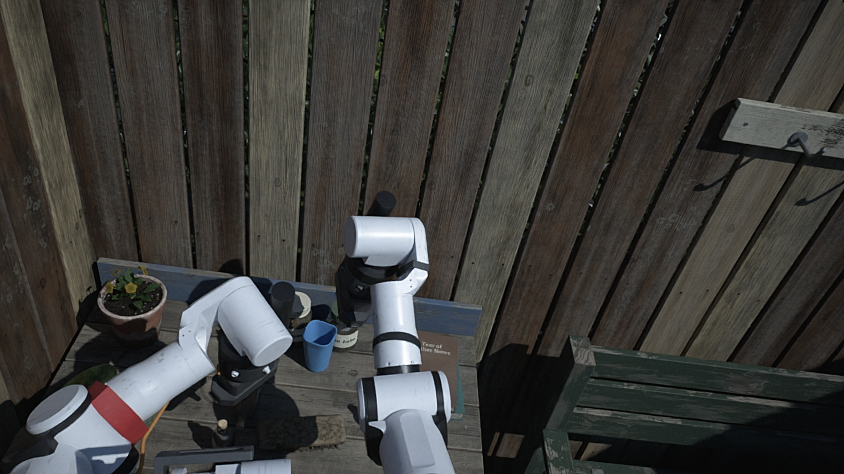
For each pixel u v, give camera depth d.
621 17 1.106
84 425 0.800
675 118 1.222
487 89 1.192
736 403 1.584
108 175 1.321
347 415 1.319
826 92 1.184
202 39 1.141
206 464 1.190
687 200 1.337
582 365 1.424
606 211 1.359
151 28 1.130
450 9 1.100
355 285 1.091
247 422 1.271
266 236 1.416
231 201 1.358
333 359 1.425
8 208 1.081
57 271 1.287
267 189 1.339
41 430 0.778
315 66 1.170
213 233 1.412
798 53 1.141
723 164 1.282
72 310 1.380
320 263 1.462
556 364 1.540
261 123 1.244
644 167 1.290
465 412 1.370
